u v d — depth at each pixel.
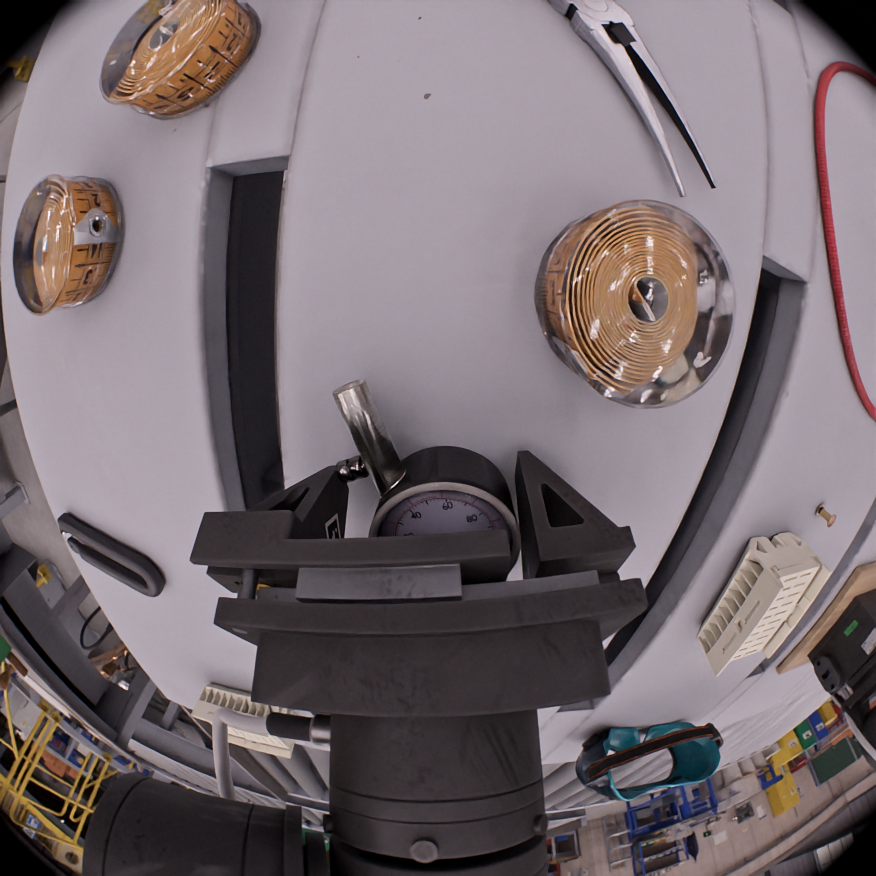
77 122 0.075
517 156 0.099
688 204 0.099
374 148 0.099
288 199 0.107
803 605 0.138
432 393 0.138
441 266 0.118
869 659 0.149
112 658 1.373
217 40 0.058
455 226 0.111
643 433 0.140
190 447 0.152
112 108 0.077
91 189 0.085
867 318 0.101
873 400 0.120
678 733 0.216
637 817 4.342
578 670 0.066
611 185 0.100
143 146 0.090
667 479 0.149
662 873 2.901
